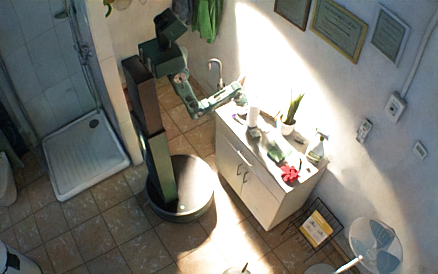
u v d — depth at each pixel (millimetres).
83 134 2806
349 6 1173
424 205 1229
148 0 2580
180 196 2240
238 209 2459
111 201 2454
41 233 2209
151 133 1543
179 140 2838
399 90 1157
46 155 2621
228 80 2588
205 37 2238
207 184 2304
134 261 2166
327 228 2030
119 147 2707
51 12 1867
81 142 2751
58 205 2390
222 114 2033
